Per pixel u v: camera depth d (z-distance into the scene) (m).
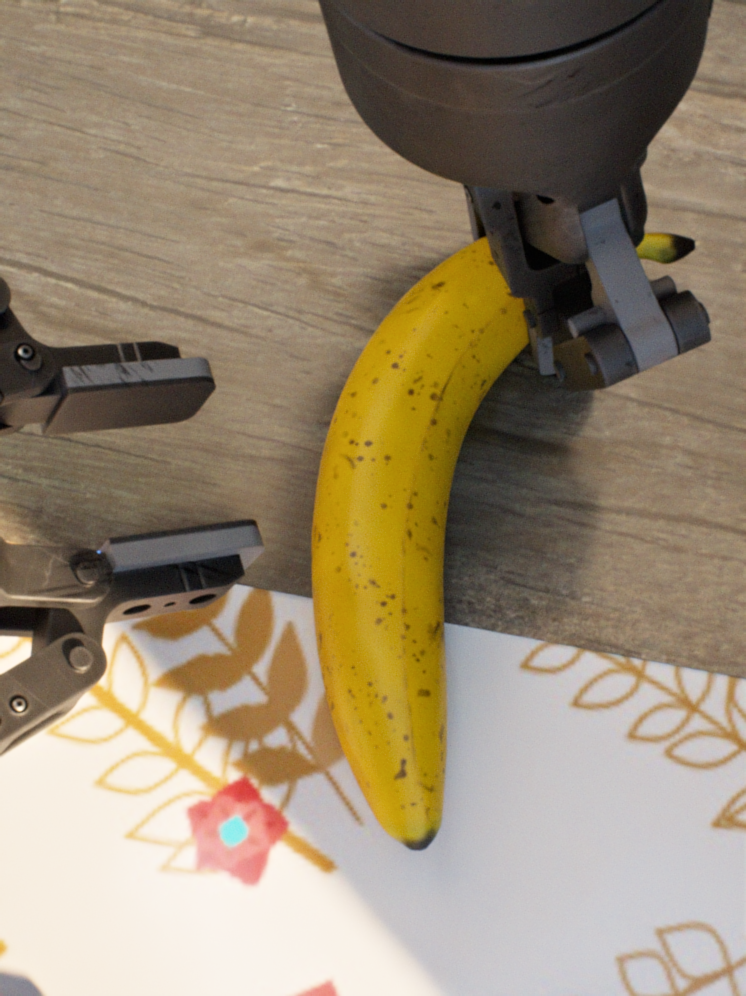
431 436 0.404
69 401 0.360
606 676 0.418
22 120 0.468
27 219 0.457
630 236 0.332
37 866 0.400
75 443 0.435
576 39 0.263
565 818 0.406
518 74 0.274
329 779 0.408
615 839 0.405
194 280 0.452
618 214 0.331
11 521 0.428
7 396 0.348
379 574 0.390
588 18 0.258
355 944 0.395
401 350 0.410
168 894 0.398
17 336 0.361
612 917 0.399
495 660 0.419
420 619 0.391
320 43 0.478
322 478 0.408
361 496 0.397
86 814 0.404
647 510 0.432
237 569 0.361
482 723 0.414
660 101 0.302
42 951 0.393
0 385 0.348
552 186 0.312
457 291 0.416
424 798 0.382
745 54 0.480
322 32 0.479
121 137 0.466
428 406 0.405
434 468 0.404
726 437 0.440
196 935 0.395
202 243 0.456
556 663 0.419
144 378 0.366
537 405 0.442
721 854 0.404
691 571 0.427
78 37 0.477
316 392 0.442
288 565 0.425
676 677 0.419
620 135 0.303
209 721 0.413
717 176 0.466
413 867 0.402
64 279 0.451
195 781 0.408
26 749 0.409
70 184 0.461
